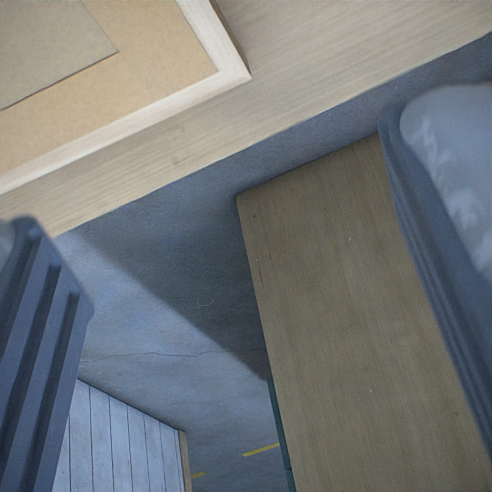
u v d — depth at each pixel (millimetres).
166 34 213
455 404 1238
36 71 217
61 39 209
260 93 258
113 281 1936
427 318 1339
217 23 214
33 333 67
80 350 76
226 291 2083
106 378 2424
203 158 281
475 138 56
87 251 1802
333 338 1407
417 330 1336
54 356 70
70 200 288
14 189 277
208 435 3055
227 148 279
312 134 1584
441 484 1184
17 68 215
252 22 231
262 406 2885
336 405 1336
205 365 2474
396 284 1403
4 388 58
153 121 243
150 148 271
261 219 1641
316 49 245
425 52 255
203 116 262
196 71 227
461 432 1211
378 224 1490
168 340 2274
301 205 1608
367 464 1256
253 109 264
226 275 2010
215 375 2558
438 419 1238
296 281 1513
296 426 1351
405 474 1218
